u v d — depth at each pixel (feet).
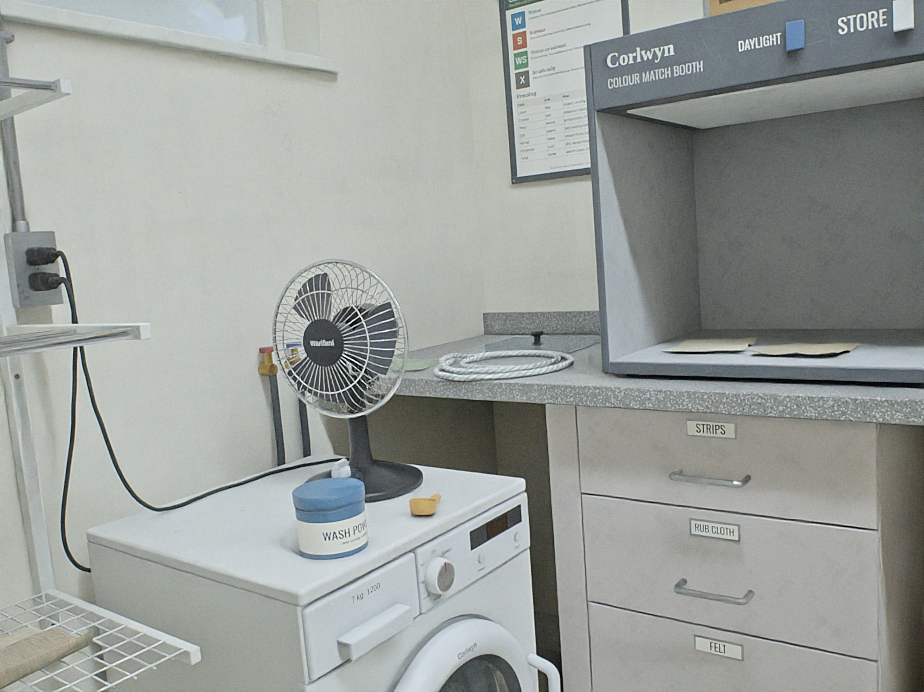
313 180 5.723
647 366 4.413
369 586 3.539
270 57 5.309
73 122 4.318
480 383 4.816
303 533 3.575
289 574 3.415
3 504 4.038
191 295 4.927
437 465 6.876
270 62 5.361
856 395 3.605
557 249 6.908
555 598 7.412
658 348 4.901
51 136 4.223
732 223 5.474
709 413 4.010
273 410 5.313
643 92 4.213
